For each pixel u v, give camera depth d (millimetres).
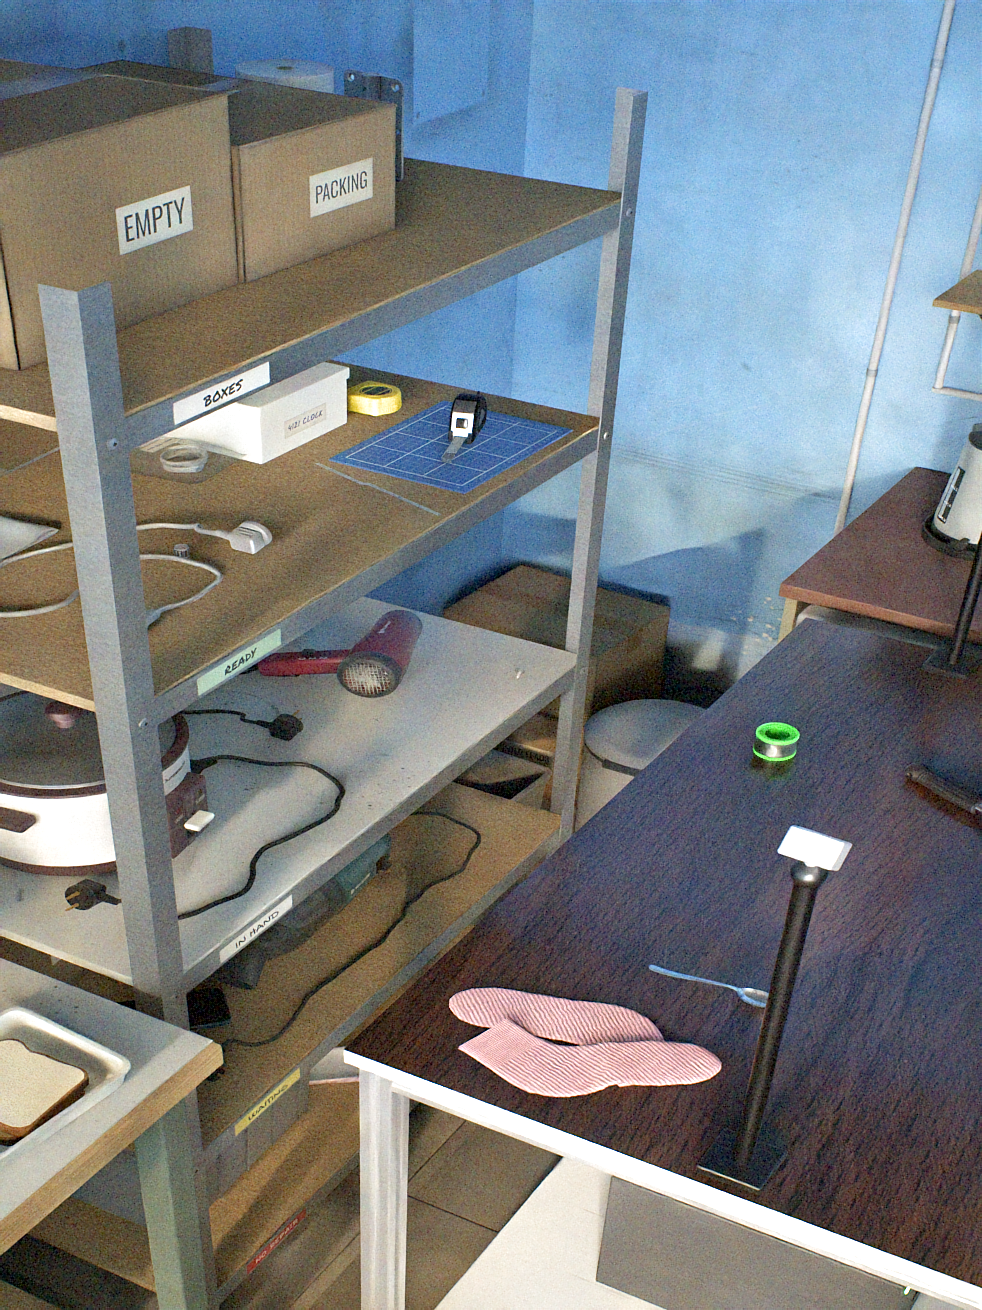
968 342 2896
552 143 3027
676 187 2970
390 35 2602
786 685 2404
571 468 3414
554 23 2898
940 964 1908
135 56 2181
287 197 1746
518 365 3329
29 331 1520
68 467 1467
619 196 2065
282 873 2074
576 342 3240
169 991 1900
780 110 2811
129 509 1508
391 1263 2005
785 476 3205
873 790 2192
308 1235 2565
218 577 1856
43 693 1676
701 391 3181
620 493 3395
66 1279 2484
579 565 2446
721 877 2029
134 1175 2328
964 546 2722
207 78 1901
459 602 3428
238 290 1734
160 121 1558
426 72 2716
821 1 2683
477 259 1843
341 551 1929
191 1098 2044
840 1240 1584
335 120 1758
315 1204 2504
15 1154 1663
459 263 1830
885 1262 1574
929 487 2994
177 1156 1921
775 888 2014
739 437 3201
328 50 2494
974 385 2935
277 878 2066
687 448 3266
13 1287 2285
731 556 3364
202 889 2043
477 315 3148
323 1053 2316
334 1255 2535
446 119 2815
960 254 2816
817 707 2357
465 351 3163
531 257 1929
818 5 2689
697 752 2253
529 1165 2697
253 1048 2282
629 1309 2225
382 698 2418
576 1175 2414
